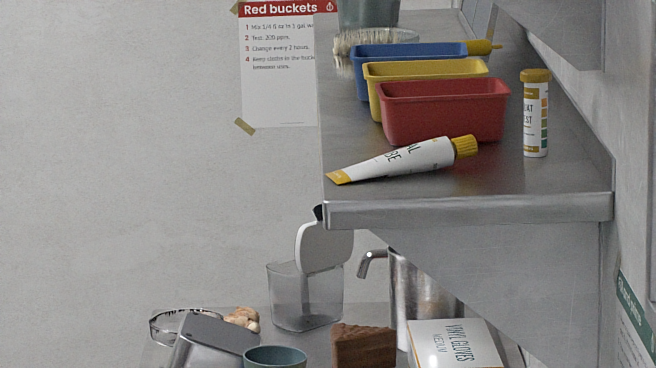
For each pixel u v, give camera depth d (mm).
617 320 1874
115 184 4042
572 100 2137
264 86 3970
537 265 1985
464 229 1975
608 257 1925
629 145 1776
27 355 4161
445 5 3912
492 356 2699
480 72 2193
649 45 1655
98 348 4152
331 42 2772
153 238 4075
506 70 2506
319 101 2358
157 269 4095
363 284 4093
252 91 3974
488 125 2086
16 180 4044
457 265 1987
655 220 1611
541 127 2012
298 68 3957
